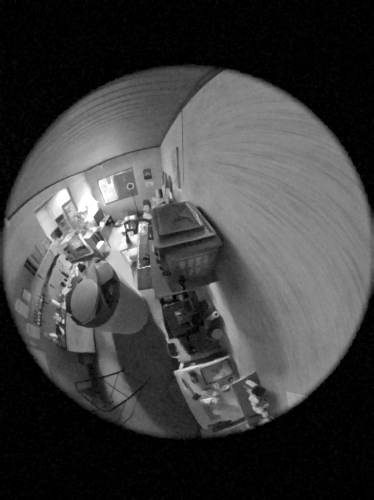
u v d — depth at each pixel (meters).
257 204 0.284
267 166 0.183
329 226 0.078
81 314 0.578
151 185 3.386
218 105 0.138
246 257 0.417
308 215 0.128
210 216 0.666
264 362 0.262
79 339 0.775
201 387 0.475
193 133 0.442
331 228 0.074
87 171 1.916
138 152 2.296
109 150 1.180
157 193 1.581
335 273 0.068
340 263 0.056
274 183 0.190
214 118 0.219
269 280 0.301
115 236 3.337
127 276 2.285
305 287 0.157
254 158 0.207
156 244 0.522
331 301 0.066
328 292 0.082
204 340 1.039
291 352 0.139
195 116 0.307
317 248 0.120
